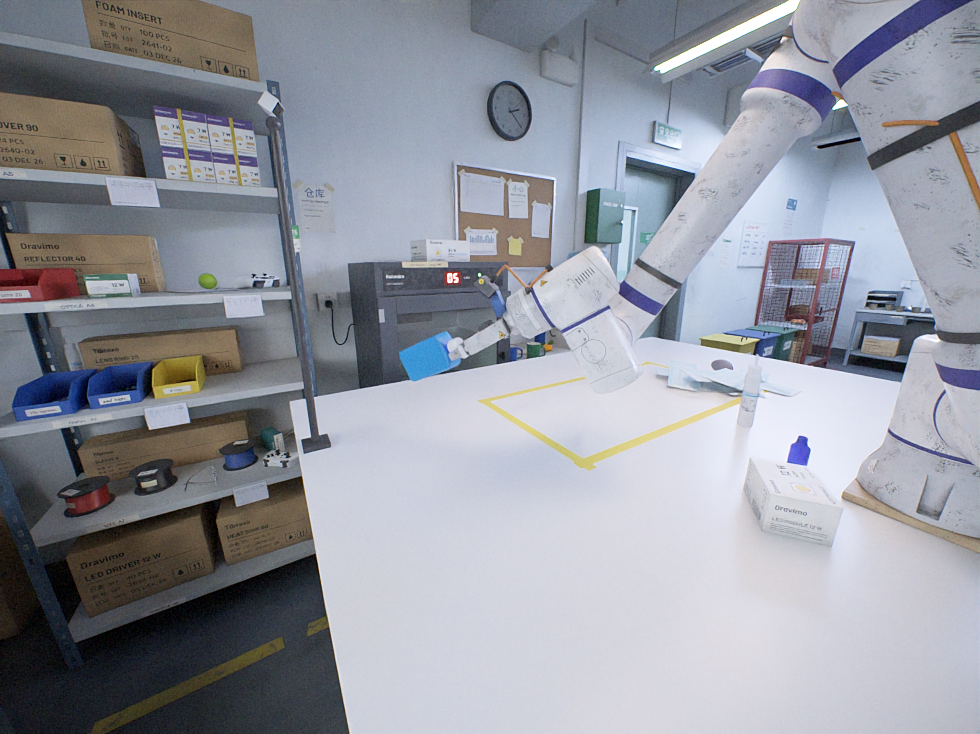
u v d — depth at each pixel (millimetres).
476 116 1944
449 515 598
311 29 1482
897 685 343
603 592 454
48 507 1352
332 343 1792
